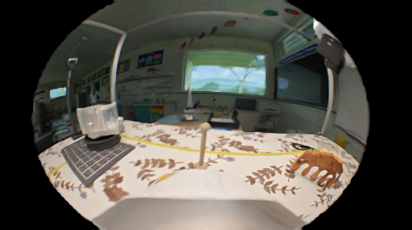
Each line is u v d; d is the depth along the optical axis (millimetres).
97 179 78
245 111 1622
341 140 242
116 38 1028
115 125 199
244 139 282
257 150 217
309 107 835
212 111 1396
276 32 857
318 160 76
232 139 282
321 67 404
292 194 65
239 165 166
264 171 140
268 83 1776
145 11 424
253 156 193
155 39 1642
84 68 1852
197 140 272
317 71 500
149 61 2051
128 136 261
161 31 1292
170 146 232
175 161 176
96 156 133
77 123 747
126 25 680
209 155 202
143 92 2388
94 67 2277
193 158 190
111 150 171
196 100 2077
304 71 741
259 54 1611
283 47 1104
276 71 1521
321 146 174
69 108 141
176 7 490
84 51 789
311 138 248
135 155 177
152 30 1174
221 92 2043
